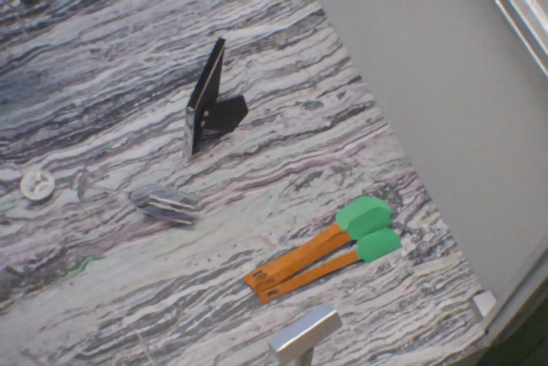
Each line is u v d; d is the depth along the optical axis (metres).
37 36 1.747
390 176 1.617
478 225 1.434
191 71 1.714
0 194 1.592
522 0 0.990
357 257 1.534
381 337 1.481
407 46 1.433
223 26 1.763
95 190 1.598
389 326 1.490
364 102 1.687
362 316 1.497
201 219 1.574
